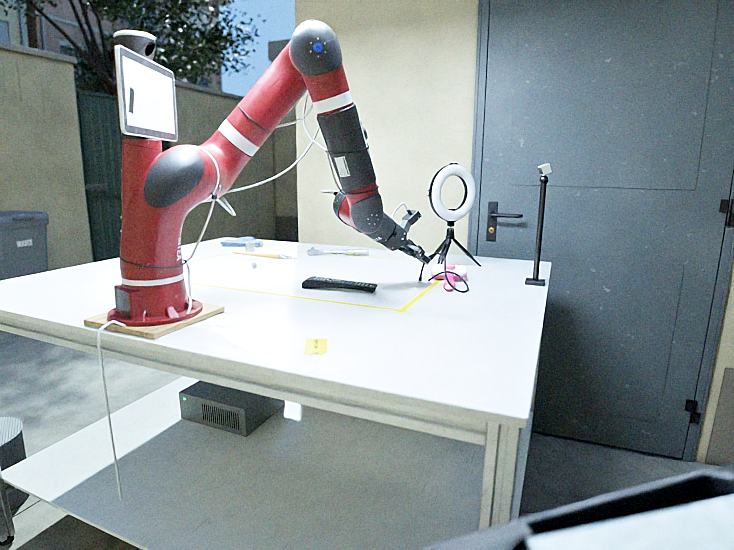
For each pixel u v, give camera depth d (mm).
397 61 2088
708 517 334
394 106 2135
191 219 6263
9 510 1442
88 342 1034
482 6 1894
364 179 1065
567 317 2010
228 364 847
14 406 2333
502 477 690
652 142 1756
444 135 2074
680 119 1705
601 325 1962
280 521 1285
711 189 1712
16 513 1583
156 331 942
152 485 1421
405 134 2142
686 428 1908
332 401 789
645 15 1680
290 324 1041
